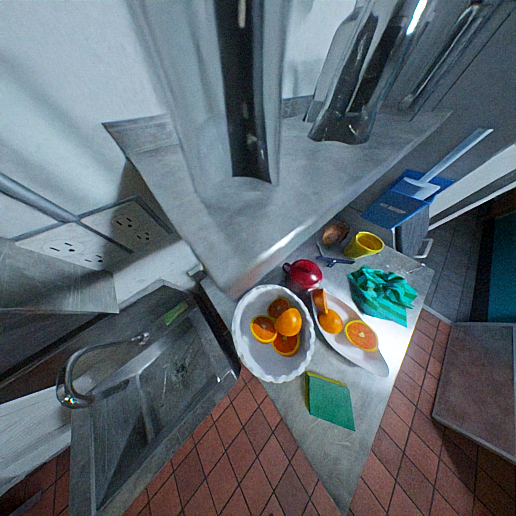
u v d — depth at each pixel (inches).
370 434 10.07
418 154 14.07
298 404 11.13
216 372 13.65
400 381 35.22
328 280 17.83
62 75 4.20
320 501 25.58
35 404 13.11
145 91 5.44
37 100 4.21
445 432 30.00
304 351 9.79
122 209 7.28
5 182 4.51
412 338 40.85
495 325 34.65
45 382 11.23
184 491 26.66
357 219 22.93
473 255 58.45
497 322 38.02
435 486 26.16
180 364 17.78
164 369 17.59
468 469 27.11
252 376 36.85
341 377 12.04
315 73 9.86
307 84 10.03
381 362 11.61
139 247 9.44
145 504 26.00
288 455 28.84
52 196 5.66
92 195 6.44
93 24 4.01
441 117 9.10
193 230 2.81
